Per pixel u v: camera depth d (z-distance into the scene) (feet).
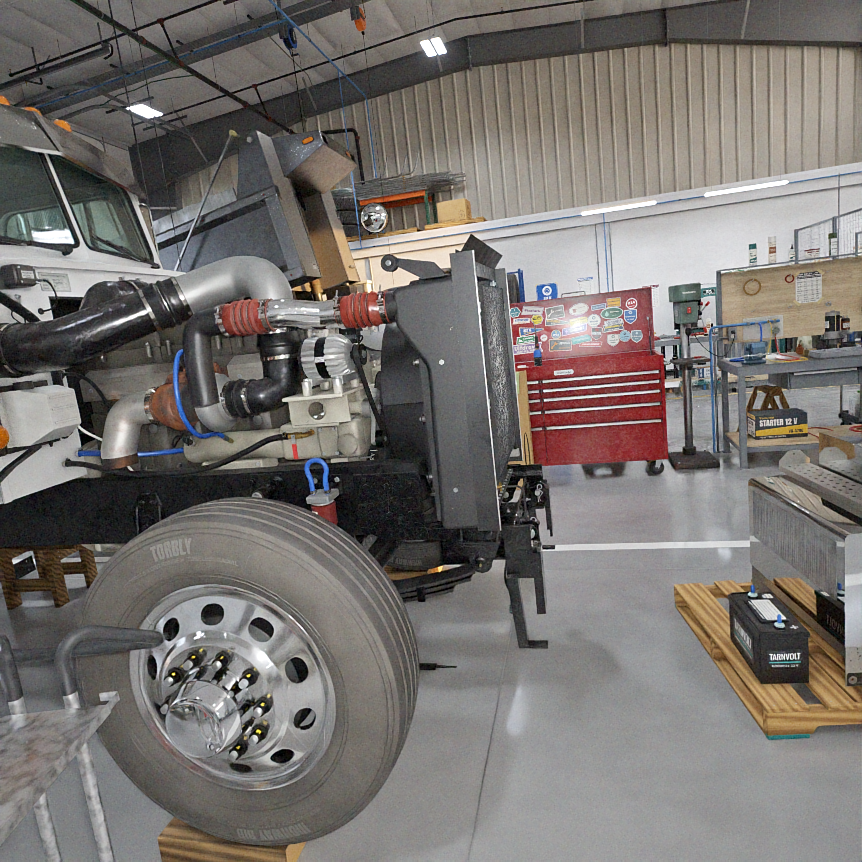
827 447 9.143
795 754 6.963
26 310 7.532
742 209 37.094
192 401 7.305
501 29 43.339
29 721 4.022
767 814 6.229
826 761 6.819
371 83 46.513
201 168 50.842
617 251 39.065
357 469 7.566
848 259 18.213
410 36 42.565
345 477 7.623
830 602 7.508
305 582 5.359
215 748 5.314
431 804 6.827
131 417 7.761
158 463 9.151
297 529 5.624
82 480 8.689
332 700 5.617
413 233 41.651
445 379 6.878
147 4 33.413
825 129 41.218
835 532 7.251
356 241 42.620
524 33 43.586
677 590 10.232
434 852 6.217
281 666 5.586
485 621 10.710
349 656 5.390
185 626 5.756
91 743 8.636
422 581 7.673
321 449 7.839
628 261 39.037
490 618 10.795
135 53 37.954
